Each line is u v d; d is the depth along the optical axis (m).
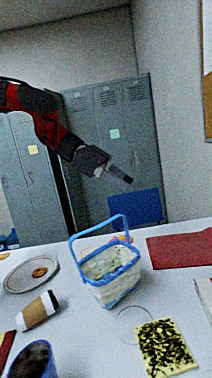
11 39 2.142
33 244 2.178
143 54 1.891
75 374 0.392
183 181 1.445
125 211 1.297
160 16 1.336
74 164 0.585
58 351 0.440
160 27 1.364
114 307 0.524
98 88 1.826
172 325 0.441
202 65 0.912
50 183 2.025
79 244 0.909
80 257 0.798
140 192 1.297
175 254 0.693
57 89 2.249
